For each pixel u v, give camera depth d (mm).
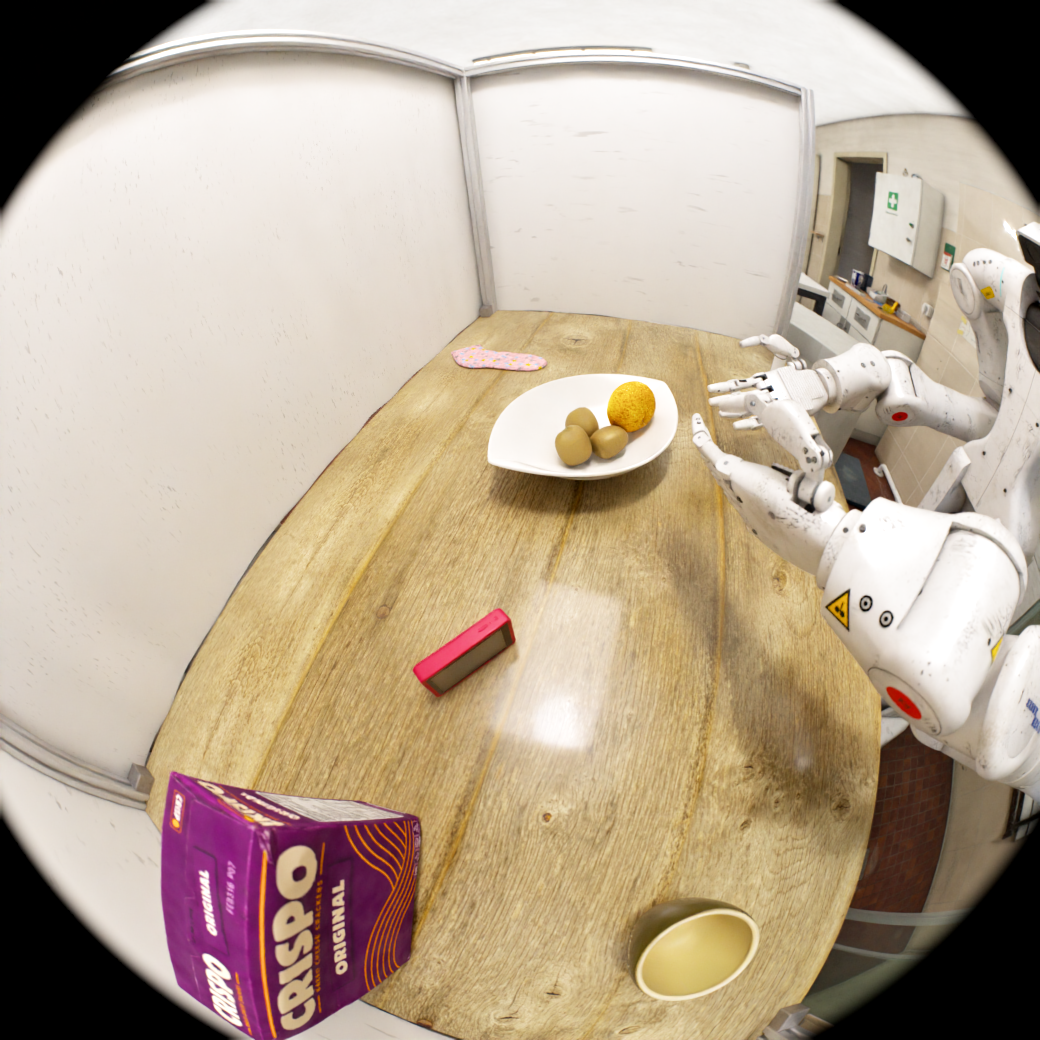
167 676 294
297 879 87
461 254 759
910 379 320
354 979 76
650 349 736
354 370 567
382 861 162
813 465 163
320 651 351
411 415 624
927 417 316
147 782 203
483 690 320
